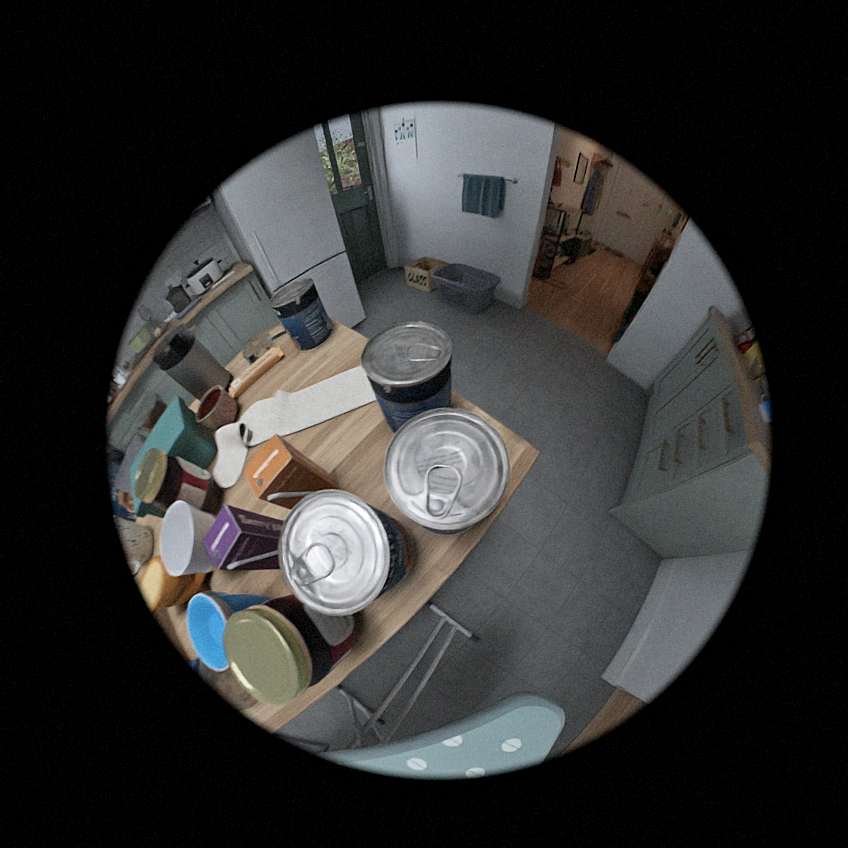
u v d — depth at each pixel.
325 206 0.858
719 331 0.535
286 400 0.317
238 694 0.099
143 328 0.619
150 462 0.145
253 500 0.256
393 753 0.125
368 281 2.198
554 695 0.641
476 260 1.713
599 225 3.065
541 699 0.162
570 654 0.743
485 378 1.477
